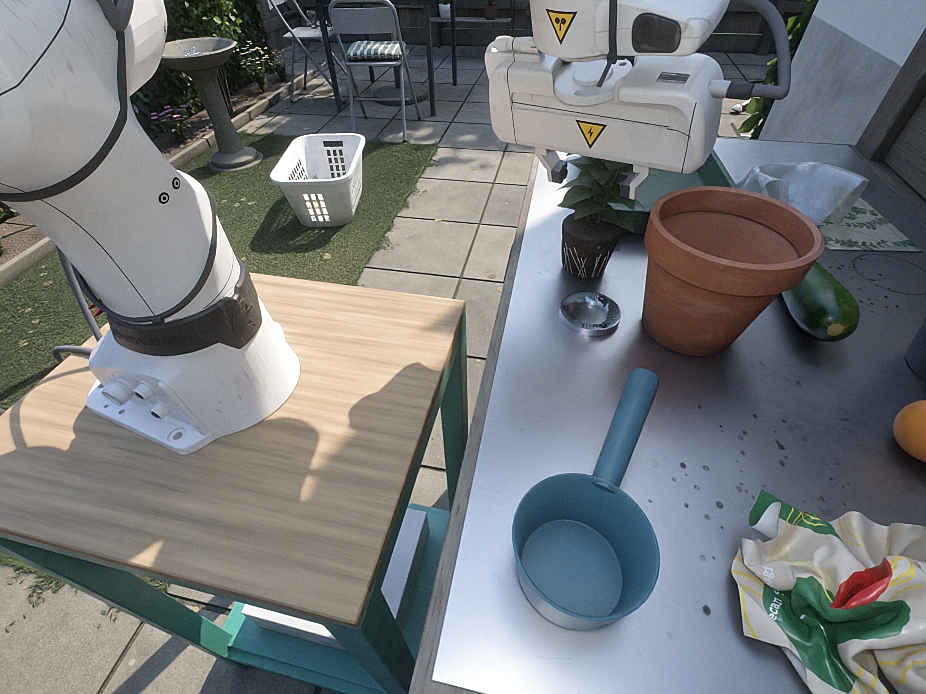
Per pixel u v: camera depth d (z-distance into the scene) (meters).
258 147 3.034
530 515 0.303
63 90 0.226
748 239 0.433
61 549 0.408
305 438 0.451
